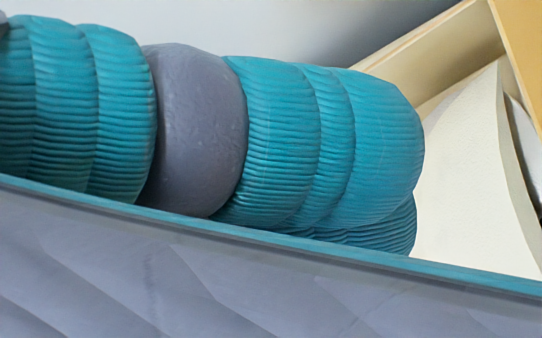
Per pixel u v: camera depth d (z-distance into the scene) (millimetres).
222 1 482
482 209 422
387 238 96
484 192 422
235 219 78
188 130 71
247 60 78
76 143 66
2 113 63
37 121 65
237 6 493
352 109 79
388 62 452
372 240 95
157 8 468
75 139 66
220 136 72
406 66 466
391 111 81
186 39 517
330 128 77
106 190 68
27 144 65
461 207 433
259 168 75
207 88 72
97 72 68
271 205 77
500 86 437
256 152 74
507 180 413
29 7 429
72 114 66
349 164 79
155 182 72
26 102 65
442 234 441
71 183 67
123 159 68
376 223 95
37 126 65
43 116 65
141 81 69
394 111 81
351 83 81
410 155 82
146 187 72
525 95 400
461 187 434
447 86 518
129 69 69
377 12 559
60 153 66
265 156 75
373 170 80
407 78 483
